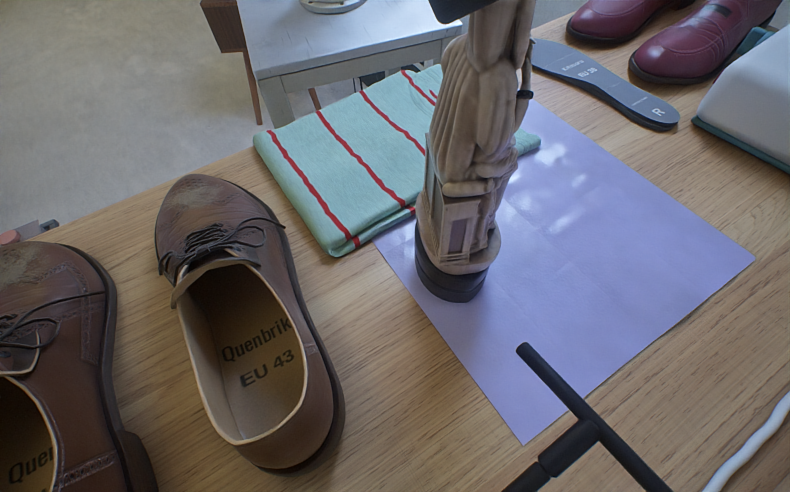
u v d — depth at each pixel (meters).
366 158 0.403
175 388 0.291
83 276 0.318
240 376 0.265
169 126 1.825
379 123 0.435
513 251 0.345
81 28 2.412
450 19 0.142
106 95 1.991
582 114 0.447
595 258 0.335
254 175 0.414
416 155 0.400
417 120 0.434
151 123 1.844
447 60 0.194
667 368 0.283
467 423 0.268
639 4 0.507
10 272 0.301
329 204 0.365
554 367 0.286
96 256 0.363
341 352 0.301
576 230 0.352
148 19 2.440
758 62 0.360
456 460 0.256
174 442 0.270
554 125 0.437
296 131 0.434
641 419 0.265
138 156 1.715
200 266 0.232
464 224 0.237
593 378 0.280
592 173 0.392
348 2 0.627
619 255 0.335
